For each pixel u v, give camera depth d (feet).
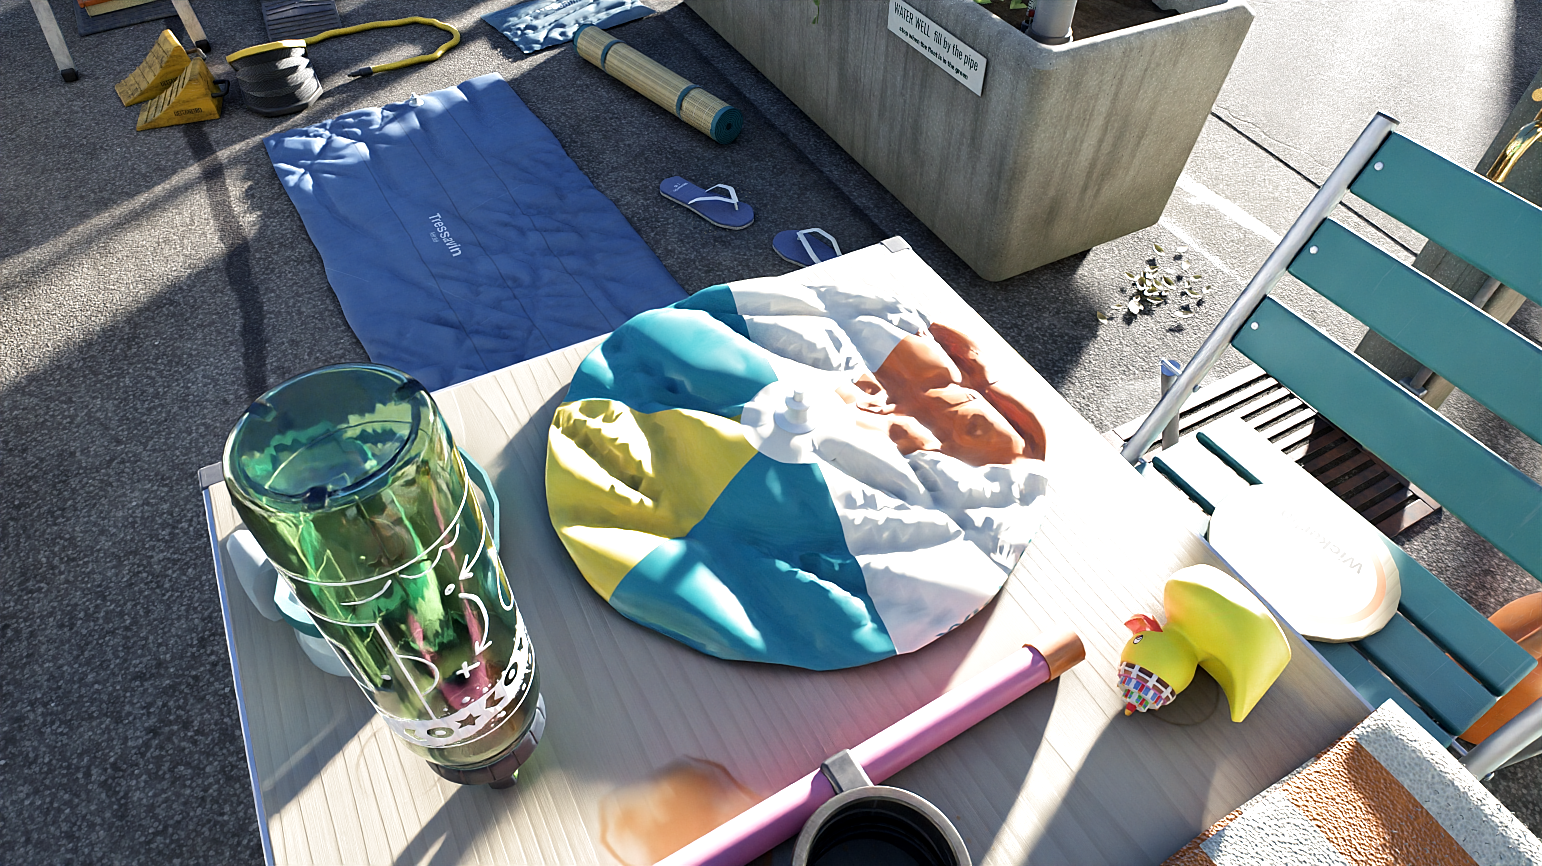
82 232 6.431
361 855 1.558
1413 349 2.618
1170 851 1.587
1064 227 5.925
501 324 5.787
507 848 1.572
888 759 1.614
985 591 1.870
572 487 2.025
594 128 7.437
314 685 1.763
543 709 1.534
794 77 7.300
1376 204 2.665
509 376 2.330
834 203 6.798
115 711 4.085
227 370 5.537
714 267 6.272
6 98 7.673
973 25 5.132
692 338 2.319
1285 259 2.864
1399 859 1.516
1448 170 2.519
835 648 1.795
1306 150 7.439
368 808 1.611
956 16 5.225
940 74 5.574
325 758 1.669
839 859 1.572
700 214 6.647
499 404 2.265
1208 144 7.472
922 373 2.277
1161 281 6.269
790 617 1.845
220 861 3.675
